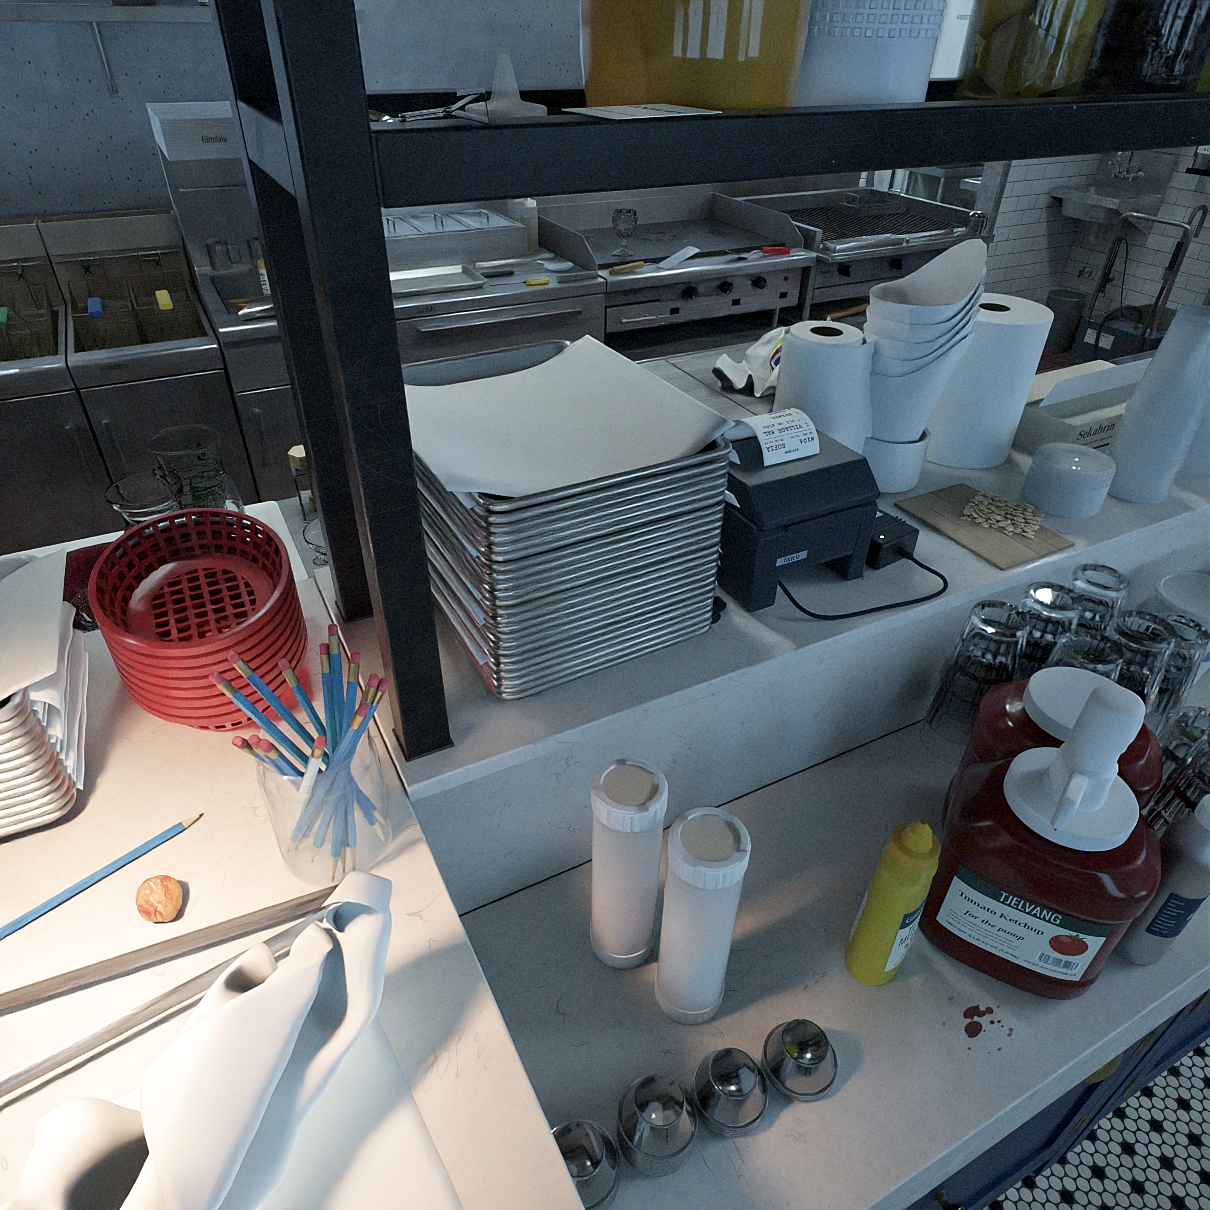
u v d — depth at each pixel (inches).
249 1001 17.80
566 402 33.29
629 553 28.41
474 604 28.40
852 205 154.10
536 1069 28.27
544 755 30.22
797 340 39.86
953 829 29.37
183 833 25.89
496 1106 19.61
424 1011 21.43
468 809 29.85
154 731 29.48
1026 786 28.11
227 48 22.60
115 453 95.56
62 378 90.52
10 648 25.32
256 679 22.87
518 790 30.58
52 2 97.68
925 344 39.08
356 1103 19.61
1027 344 42.60
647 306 119.54
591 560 27.76
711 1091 26.41
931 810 37.73
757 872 34.87
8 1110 19.38
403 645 25.32
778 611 35.28
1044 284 204.74
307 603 35.89
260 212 25.02
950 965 31.60
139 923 23.35
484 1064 20.38
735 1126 26.32
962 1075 28.33
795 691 35.69
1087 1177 57.85
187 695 26.62
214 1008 18.53
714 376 59.43
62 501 97.81
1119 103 27.23
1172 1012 34.80
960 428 45.43
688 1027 29.52
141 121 107.28
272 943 22.12
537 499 25.29
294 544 55.97
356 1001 19.22
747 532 33.42
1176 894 29.24
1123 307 170.39
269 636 27.48
